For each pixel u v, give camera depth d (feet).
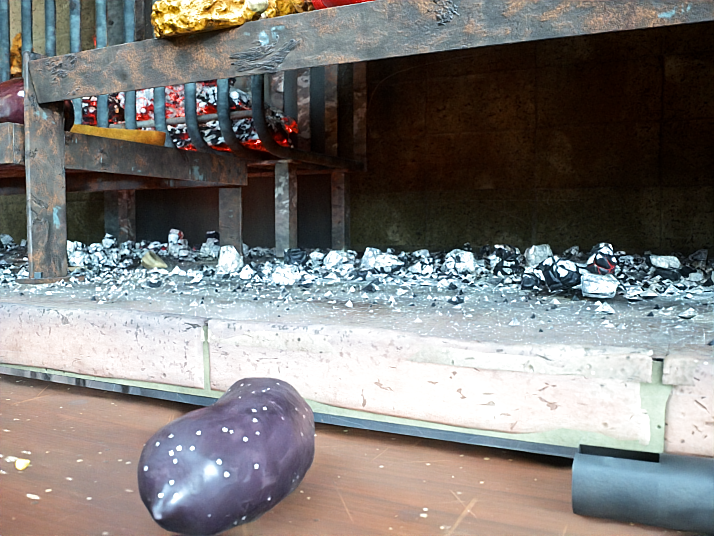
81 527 0.804
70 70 1.963
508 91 4.403
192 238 5.616
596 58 4.150
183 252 3.644
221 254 2.383
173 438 0.753
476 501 0.886
